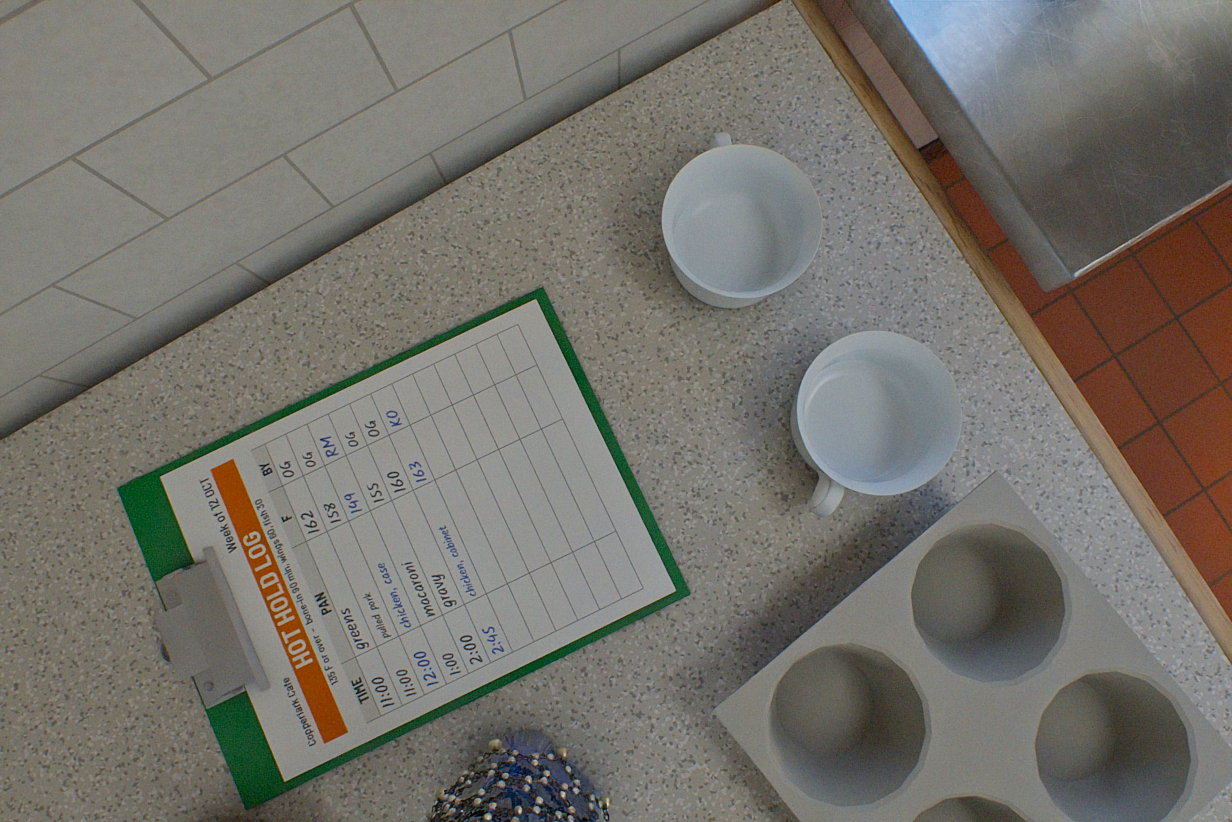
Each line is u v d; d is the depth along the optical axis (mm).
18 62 284
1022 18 470
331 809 462
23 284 397
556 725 468
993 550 472
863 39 723
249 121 381
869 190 509
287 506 479
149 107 339
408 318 498
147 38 306
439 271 502
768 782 464
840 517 484
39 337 446
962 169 491
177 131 361
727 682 471
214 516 478
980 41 469
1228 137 462
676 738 467
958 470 487
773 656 473
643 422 490
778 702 469
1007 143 461
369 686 466
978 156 470
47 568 479
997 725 422
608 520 478
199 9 307
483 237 505
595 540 477
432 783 464
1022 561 456
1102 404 1402
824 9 620
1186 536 1373
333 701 465
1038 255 469
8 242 364
